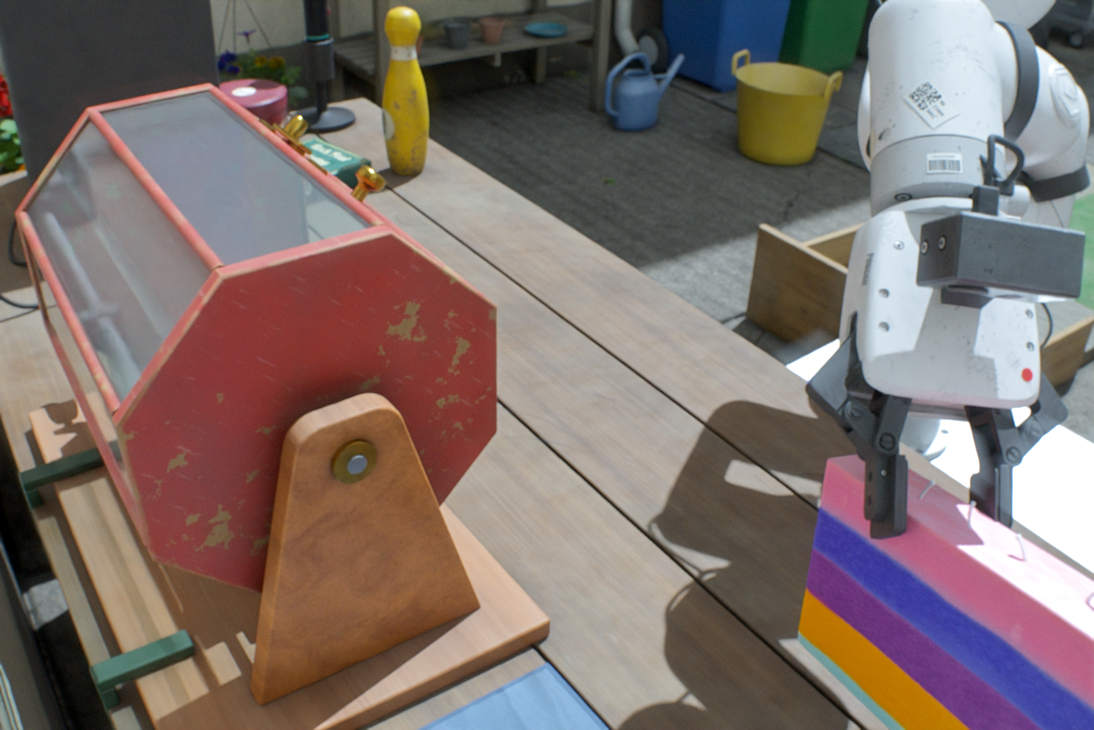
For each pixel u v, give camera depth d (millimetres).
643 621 728
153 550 559
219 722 614
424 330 601
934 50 526
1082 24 5130
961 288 455
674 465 881
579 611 734
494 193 1353
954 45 524
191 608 694
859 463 550
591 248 1225
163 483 542
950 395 494
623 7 4150
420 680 653
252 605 701
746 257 2854
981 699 444
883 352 494
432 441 649
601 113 3835
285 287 530
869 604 524
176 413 527
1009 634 427
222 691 635
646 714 657
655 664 694
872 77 559
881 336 496
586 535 803
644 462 883
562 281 1153
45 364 976
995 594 435
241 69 3004
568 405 951
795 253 2349
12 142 1692
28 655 1234
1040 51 574
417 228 1256
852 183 3356
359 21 3597
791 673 689
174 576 720
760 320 2521
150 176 613
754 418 943
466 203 1323
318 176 617
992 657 437
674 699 668
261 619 608
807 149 3440
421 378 617
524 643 698
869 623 524
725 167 3419
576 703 662
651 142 3589
